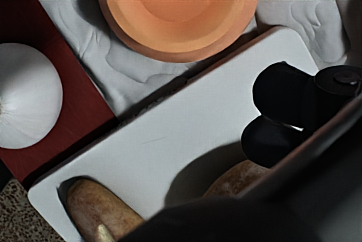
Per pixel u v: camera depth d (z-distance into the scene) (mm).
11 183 1362
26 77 252
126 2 231
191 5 233
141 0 233
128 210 319
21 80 249
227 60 284
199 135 306
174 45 240
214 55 301
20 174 350
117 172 321
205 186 324
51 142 336
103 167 320
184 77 309
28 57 259
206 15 235
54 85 272
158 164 317
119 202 317
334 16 285
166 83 311
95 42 299
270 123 97
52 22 294
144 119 302
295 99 78
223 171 318
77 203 302
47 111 268
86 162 318
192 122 302
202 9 234
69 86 315
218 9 232
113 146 312
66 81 314
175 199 330
